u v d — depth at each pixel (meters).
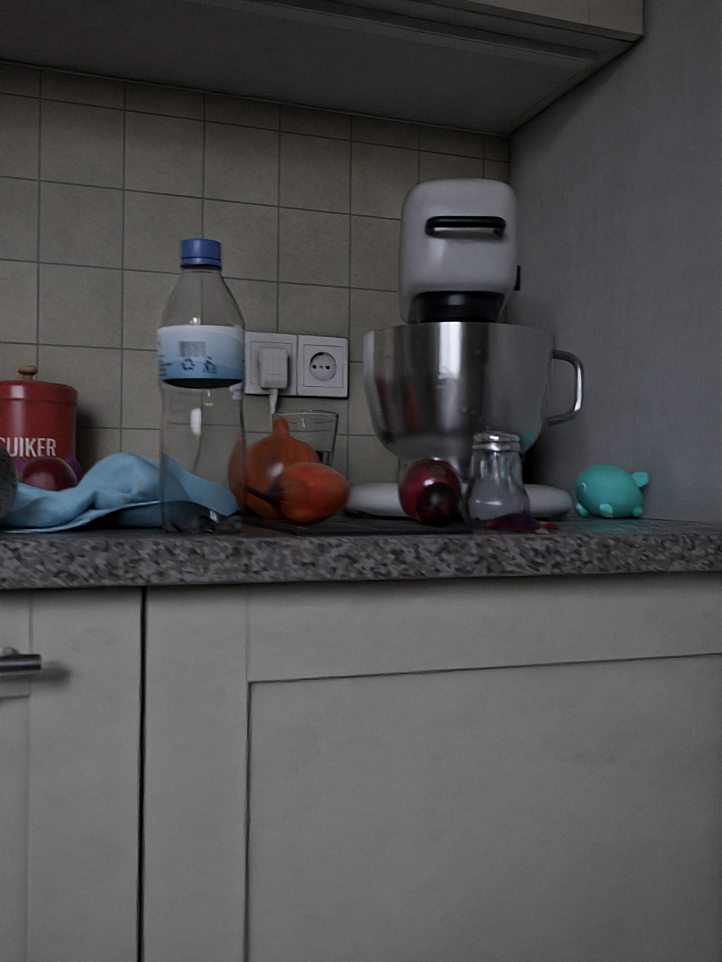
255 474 0.842
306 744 0.684
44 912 0.618
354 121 1.289
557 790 0.753
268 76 1.178
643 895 0.780
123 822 0.634
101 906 0.630
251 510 0.953
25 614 0.613
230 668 0.658
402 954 0.710
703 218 0.973
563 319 1.230
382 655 0.695
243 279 1.239
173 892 0.645
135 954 0.637
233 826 0.659
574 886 0.759
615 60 1.125
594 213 1.164
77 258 1.171
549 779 0.751
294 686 0.681
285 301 1.258
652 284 1.052
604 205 1.143
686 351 0.996
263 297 1.248
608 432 1.130
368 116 1.295
